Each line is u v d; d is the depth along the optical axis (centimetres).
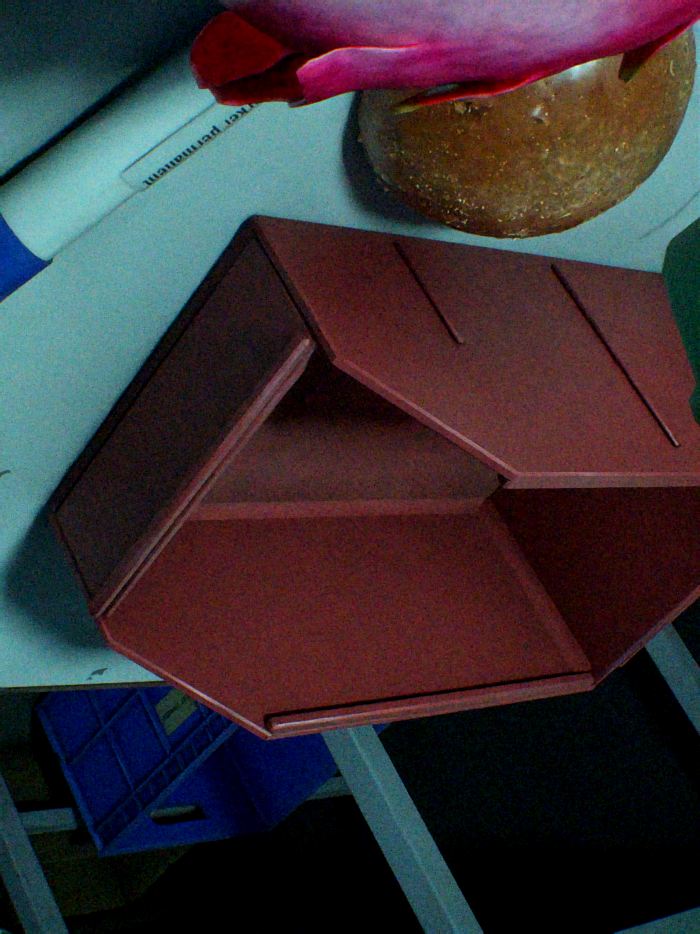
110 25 29.5
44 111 30.5
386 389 34.2
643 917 247.5
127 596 40.8
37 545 43.1
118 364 38.3
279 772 238.1
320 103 34.1
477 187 33.8
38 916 207.4
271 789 239.1
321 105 34.1
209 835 230.8
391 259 37.9
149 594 41.3
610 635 48.9
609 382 40.0
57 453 40.1
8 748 236.0
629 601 48.4
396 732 282.2
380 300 36.3
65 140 30.7
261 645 42.4
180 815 240.0
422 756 278.1
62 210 30.6
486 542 51.4
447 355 36.4
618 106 32.9
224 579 43.3
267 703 41.1
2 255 30.8
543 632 49.9
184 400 37.5
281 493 45.9
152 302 37.0
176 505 37.2
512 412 36.4
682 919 185.6
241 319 36.0
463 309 38.2
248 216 36.1
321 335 34.2
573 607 49.9
